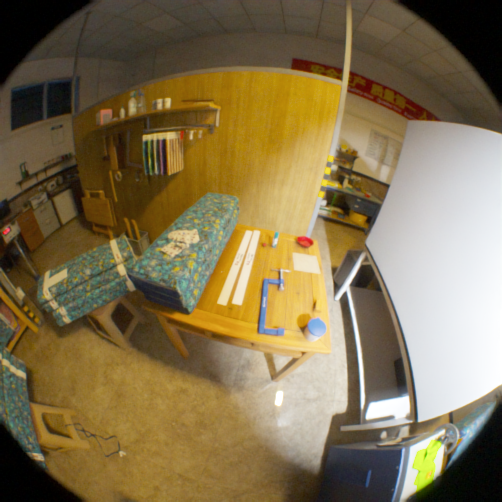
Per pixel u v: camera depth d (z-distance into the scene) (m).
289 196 1.352
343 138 2.698
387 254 0.963
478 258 0.259
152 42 1.562
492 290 0.168
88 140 1.344
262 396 0.993
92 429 0.494
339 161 3.013
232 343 0.731
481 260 0.242
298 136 1.051
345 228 3.154
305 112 0.927
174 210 1.710
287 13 0.866
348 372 1.115
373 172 2.886
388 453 0.222
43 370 0.630
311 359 1.234
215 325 0.638
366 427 0.527
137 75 2.412
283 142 1.107
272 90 0.877
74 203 2.530
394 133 2.202
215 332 0.626
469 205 0.303
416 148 0.624
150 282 0.546
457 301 0.341
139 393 0.867
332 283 1.950
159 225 1.886
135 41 1.303
